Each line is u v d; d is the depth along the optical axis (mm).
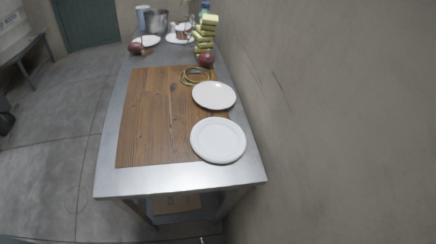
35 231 1012
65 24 1850
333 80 248
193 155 531
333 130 271
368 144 200
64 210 1152
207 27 662
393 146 157
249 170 528
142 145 531
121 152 512
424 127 108
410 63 106
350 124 231
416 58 95
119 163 494
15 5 860
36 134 1461
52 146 1415
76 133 1518
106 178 469
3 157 1260
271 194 527
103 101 1754
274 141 487
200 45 731
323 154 303
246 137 588
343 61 215
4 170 1194
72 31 2012
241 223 831
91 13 1879
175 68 746
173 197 1093
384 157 174
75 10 1723
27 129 1479
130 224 1190
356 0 142
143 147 528
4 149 1308
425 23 61
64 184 1256
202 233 1219
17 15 984
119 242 1116
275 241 506
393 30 110
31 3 1191
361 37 165
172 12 2177
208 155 522
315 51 271
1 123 1278
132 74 706
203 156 516
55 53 2146
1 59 1145
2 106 1418
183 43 891
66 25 1873
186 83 684
